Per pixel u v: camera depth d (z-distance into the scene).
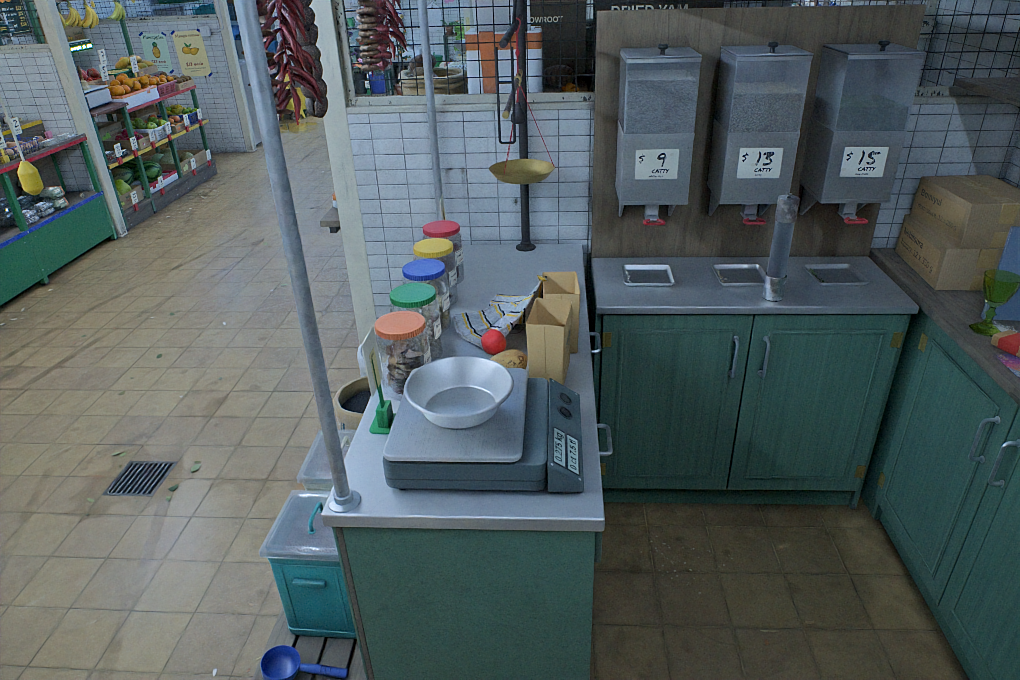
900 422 2.077
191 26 6.564
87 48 4.671
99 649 1.938
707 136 2.088
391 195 2.277
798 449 2.202
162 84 5.550
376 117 2.154
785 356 2.037
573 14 2.308
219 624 2.005
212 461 2.673
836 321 1.975
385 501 1.237
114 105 4.921
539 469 1.205
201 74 6.779
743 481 2.282
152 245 4.798
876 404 2.107
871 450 2.217
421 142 2.185
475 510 1.210
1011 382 1.544
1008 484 1.566
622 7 2.239
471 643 1.377
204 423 2.898
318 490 1.808
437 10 10.065
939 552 1.849
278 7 1.067
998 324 1.782
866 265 2.186
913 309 1.933
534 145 2.171
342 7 2.028
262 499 2.474
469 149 2.188
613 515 2.354
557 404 1.381
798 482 2.272
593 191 2.191
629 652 1.887
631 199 1.995
